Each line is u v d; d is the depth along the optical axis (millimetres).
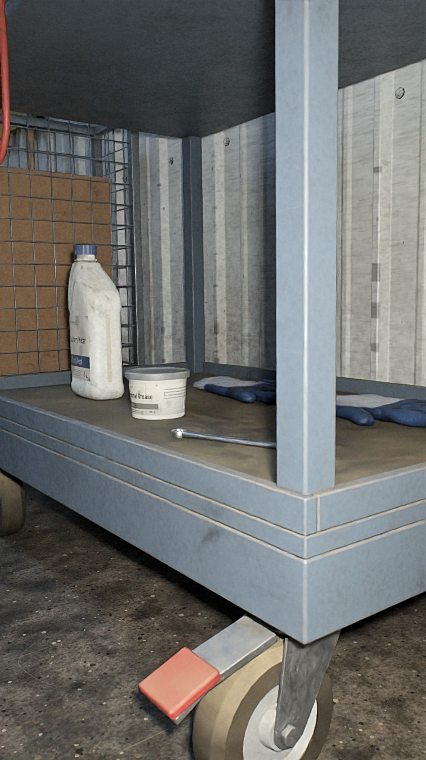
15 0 736
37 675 693
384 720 611
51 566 980
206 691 453
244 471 580
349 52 886
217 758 472
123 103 1098
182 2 730
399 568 492
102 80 983
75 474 714
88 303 989
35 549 1048
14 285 1483
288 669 493
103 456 656
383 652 728
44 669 704
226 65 928
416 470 494
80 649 744
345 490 448
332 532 443
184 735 594
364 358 1173
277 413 447
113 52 873
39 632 784
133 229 1645
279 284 434
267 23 789
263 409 907
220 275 1474
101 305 990
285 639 491
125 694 657
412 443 682
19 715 626
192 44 850
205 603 853
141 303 1675
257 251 1381
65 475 737
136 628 790
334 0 407
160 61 908
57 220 1530
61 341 1604
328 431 439
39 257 1537
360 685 667
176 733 597
